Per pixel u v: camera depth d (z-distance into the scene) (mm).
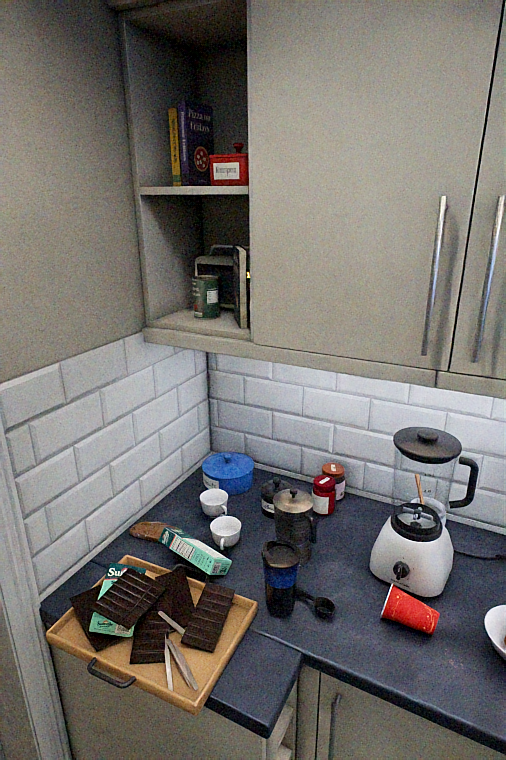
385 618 1123
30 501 1103
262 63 979
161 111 1259
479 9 799
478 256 913
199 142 1258
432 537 1160
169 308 1420
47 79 983
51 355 1099
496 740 887
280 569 1057
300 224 1050
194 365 1614
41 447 1106
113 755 1253
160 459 1530
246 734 960
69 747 1343
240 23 1130
